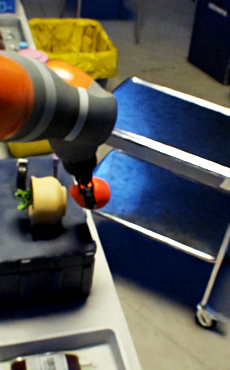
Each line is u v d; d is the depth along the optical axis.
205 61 4.048
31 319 1.290
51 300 1.323
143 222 2.150
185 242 2.097
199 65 4.115
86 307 1.341
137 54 4.172
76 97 0.869
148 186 2.330
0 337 1.240
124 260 2.492
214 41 3.904
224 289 2.445
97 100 0.918
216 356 2.164
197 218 2.216
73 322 1.301
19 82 0.638
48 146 1.778
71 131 0.884
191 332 2.236
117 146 2.004
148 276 2.438
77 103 0.870
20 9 2.678
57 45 3.273
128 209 2.196
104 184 1.243
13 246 1.232
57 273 1.264
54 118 0.833
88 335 1.236
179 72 4.042
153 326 2.231
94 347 1.252
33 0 4.691
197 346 2.187
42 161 1.489
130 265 2.473
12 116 0.631
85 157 1.067
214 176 1.855
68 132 0.884
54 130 0.855
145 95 2.139
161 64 4.100
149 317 2.263
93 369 1.208
